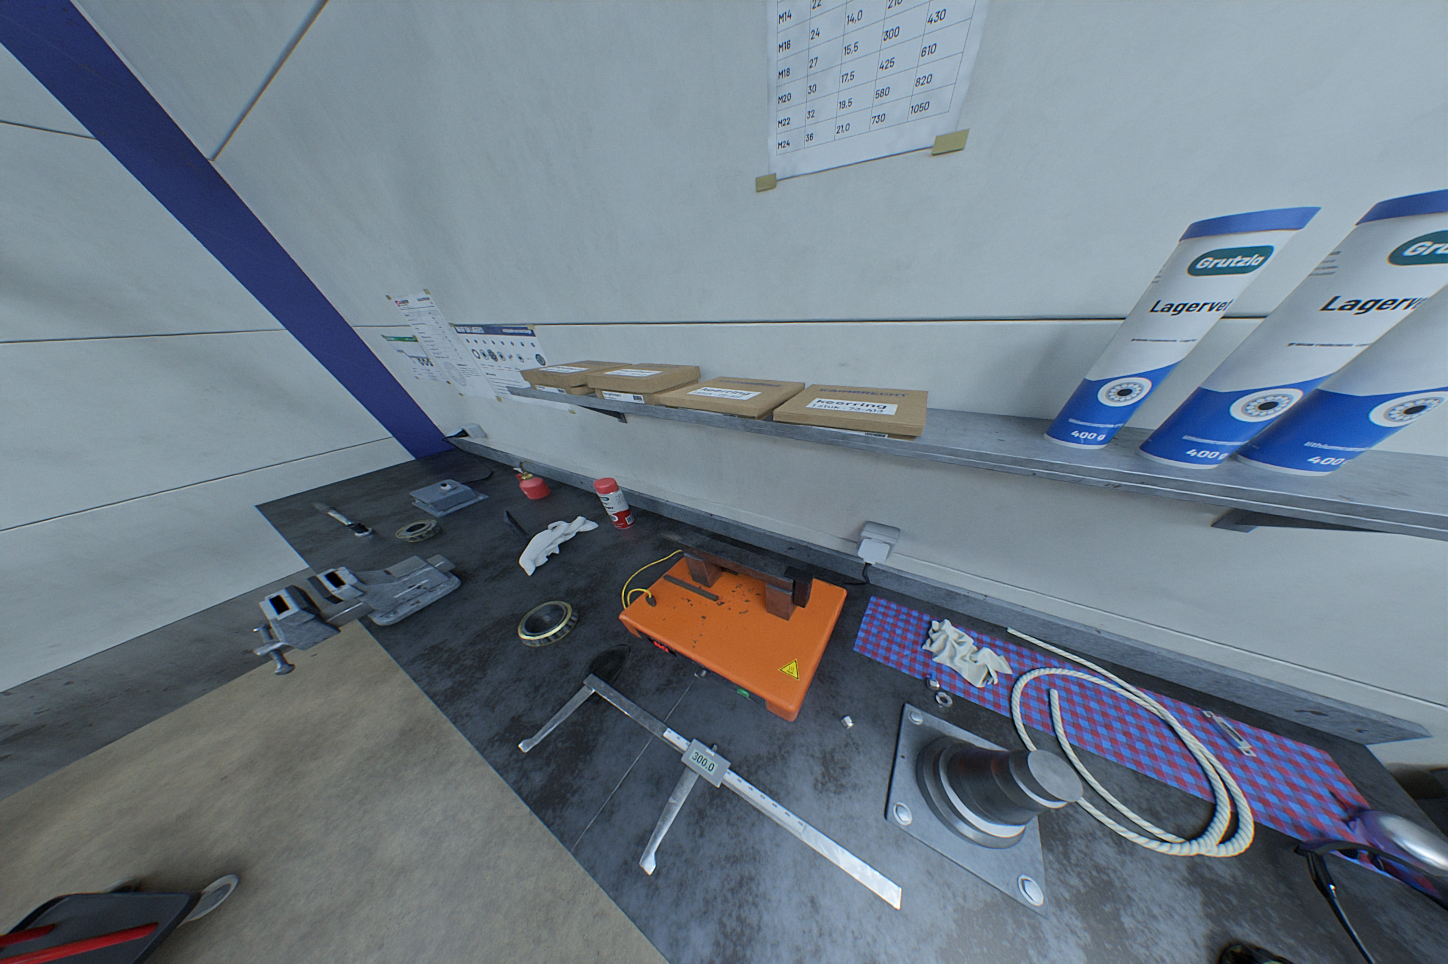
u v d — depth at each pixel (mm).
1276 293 291
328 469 1426
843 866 405
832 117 346
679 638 603
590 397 572
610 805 465
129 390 1021
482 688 616
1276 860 401
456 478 1417
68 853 945
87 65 846
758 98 364
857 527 736
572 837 437
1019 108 291
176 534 1168
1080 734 521
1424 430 302
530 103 478
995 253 356
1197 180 274
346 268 1064
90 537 1043
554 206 568
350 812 1005
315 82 635
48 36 805
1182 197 282
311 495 1321
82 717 1130
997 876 391
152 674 1220
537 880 872
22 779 1077
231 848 944
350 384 1399
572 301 694
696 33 354
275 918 830
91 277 928
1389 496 249
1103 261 325
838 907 380
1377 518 225
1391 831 402
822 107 345
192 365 1093
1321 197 254
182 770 1113
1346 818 430
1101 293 339
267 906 848
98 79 861
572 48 413
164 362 1053
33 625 1013
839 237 411
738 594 690
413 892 861
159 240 988
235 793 1054
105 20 813
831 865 409
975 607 697
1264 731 517
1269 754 491
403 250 856
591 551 958
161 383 1059
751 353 575
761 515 887
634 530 1042
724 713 565
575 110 456
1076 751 503
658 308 604
